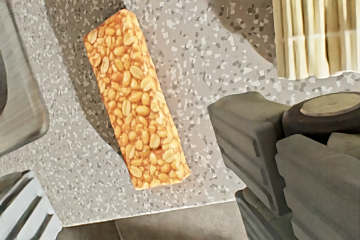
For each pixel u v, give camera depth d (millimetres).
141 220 1418
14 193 59
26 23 240
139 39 173
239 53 152
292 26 128
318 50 124
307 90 138
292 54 129
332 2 120
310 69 127
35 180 69
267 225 62
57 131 242
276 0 131
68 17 213
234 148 59
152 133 173
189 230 1277
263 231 63
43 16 227
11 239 53
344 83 130
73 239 1732
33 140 260
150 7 176
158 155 173
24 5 238
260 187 52
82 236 1681
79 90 220
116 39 175
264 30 144
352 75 128
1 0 247
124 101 180
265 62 146
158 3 172
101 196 226
